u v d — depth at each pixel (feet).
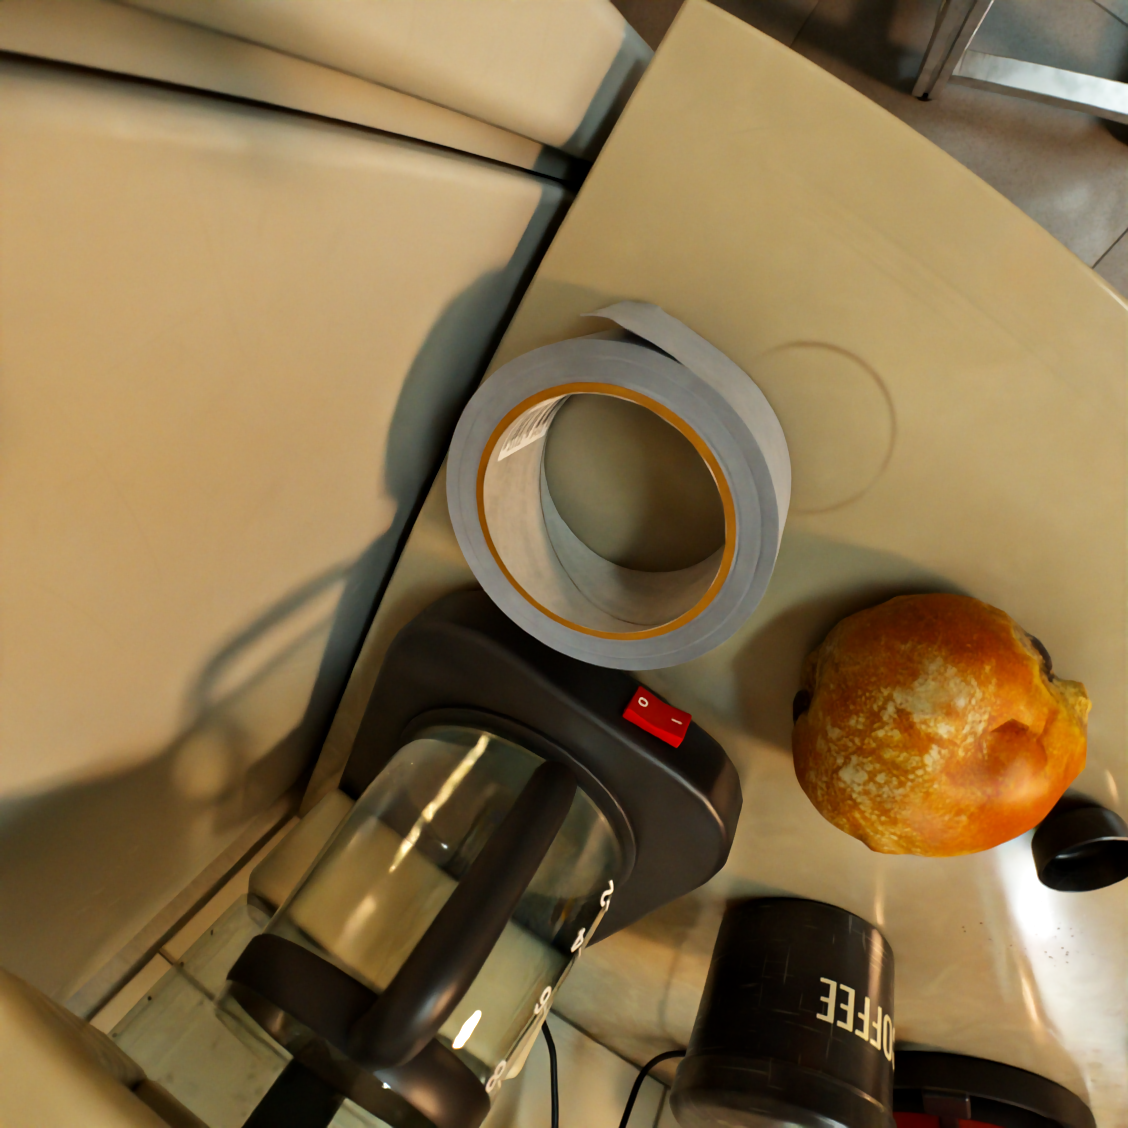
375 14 0.305
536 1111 1.313
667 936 1.120
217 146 0.288
